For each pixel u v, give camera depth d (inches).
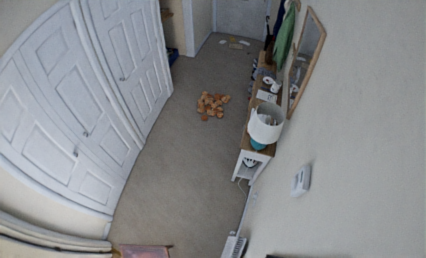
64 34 27.57
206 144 91.25
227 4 119.39
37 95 25.66
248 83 112.53
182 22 103.72
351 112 14.52
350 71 15.05
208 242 67.09
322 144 21.12
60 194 37.64
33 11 12.37
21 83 18.80
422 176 2.62
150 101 87.22
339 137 16.57
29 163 25.04
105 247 57.33
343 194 12.42
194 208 75.27
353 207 9.91
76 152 45.37
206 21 126.94
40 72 24.46
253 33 136.55
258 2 109.41
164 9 92.57
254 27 131.13
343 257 7.51
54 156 35.59
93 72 44.97
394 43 5.45
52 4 17.20
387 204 5.55
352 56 14.25
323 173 18.47
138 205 75.08
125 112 68.14
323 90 23.99
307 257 13.14
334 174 15.61
